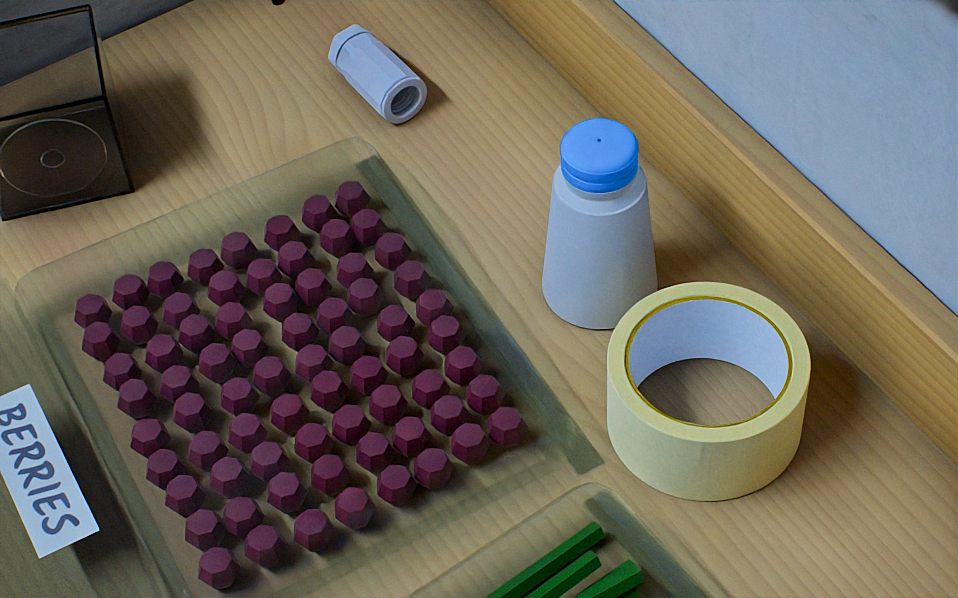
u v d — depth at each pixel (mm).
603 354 911
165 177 1010
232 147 1023
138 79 1064
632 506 851
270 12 1098
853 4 796
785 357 849
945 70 759
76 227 988
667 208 974
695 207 974
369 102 1022
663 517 846
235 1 1106
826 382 892
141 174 1012
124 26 1097
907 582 816
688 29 937
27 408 874
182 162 1017
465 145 1014
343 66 1034
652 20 967
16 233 987
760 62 889
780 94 886
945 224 812
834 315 891
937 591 812
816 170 889
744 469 833
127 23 1097
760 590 817
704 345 896
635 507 850
